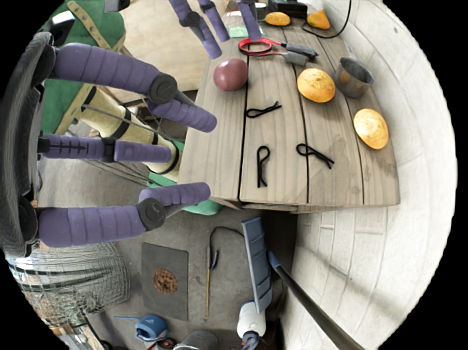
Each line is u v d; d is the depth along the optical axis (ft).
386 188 0.562
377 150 0.624
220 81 0.762
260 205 2.573
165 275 3.081
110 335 2.668
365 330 0.337
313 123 0.744
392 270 0.428
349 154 0.661
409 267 0.291
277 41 0.984
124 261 3.393
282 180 0.702
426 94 0.210
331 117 0.732
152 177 3.192
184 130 4.068
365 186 0.601
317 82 0.683
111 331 2.734
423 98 0.250
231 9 1.348
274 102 0.821
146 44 2.680
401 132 0.514
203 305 2.787
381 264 0.554
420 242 0.275
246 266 2.905
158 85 0.181
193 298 2.873
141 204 0.193
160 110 0.217
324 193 0.645
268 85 0.862
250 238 2.054
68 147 0.196
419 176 0.373
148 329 2.216
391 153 0.595
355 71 0.695
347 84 0.667
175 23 2.212
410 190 0.444
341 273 1.011
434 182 0.245
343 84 0.696
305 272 1.925
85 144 0.230
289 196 0.677
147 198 0.206
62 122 0.548
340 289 0.924
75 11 0.216
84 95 0.635
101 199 4.090
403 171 0.515
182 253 3.204
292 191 0.680
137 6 1.623
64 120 0.559
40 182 5.531
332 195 0.633
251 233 2.104
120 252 3.498
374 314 0.369
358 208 1.001
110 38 0.598
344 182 0.634
